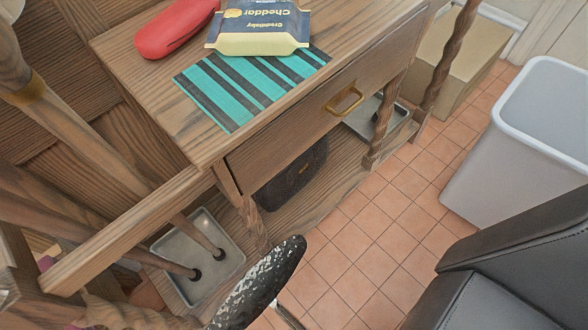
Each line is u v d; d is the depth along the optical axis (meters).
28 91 0.223
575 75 0.814
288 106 0.437
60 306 0.393
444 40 1.272
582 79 0.809
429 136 1.324
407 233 1.126
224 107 0.423
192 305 0.894
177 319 0.760
